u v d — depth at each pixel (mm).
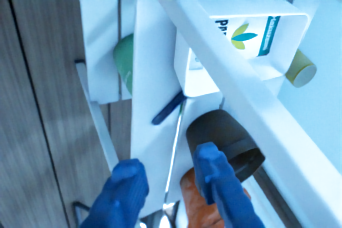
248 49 342
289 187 112
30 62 629
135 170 189
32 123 729
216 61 140
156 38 269
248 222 151
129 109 906
